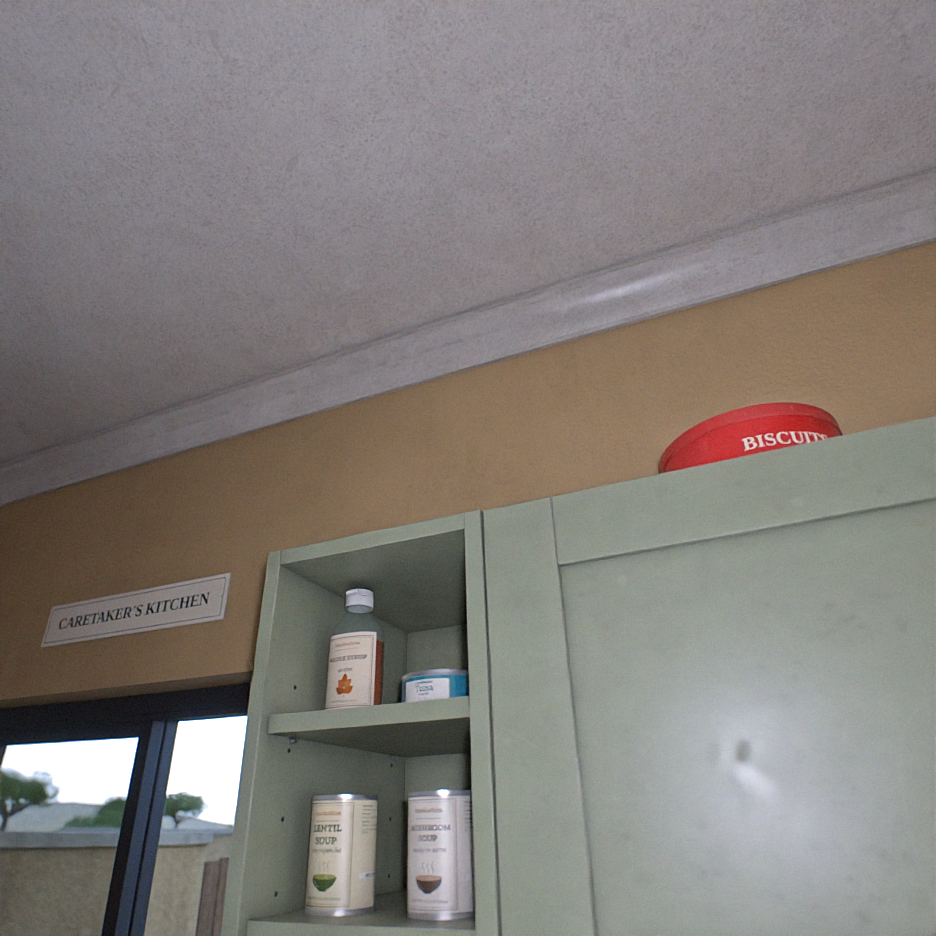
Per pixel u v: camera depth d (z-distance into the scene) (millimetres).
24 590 1381
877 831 390
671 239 1020
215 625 1113
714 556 515
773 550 499
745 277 1005
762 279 998
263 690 615
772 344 946
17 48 724
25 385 1294
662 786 451
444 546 650
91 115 804
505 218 977
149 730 1175
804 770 422
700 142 870
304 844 617
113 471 1447
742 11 720
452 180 915
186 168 881
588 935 418
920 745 402
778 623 472
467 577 586
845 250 956
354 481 1144
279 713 628
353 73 775
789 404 619
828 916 379
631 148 877
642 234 1010
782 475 516
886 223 939
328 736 630
